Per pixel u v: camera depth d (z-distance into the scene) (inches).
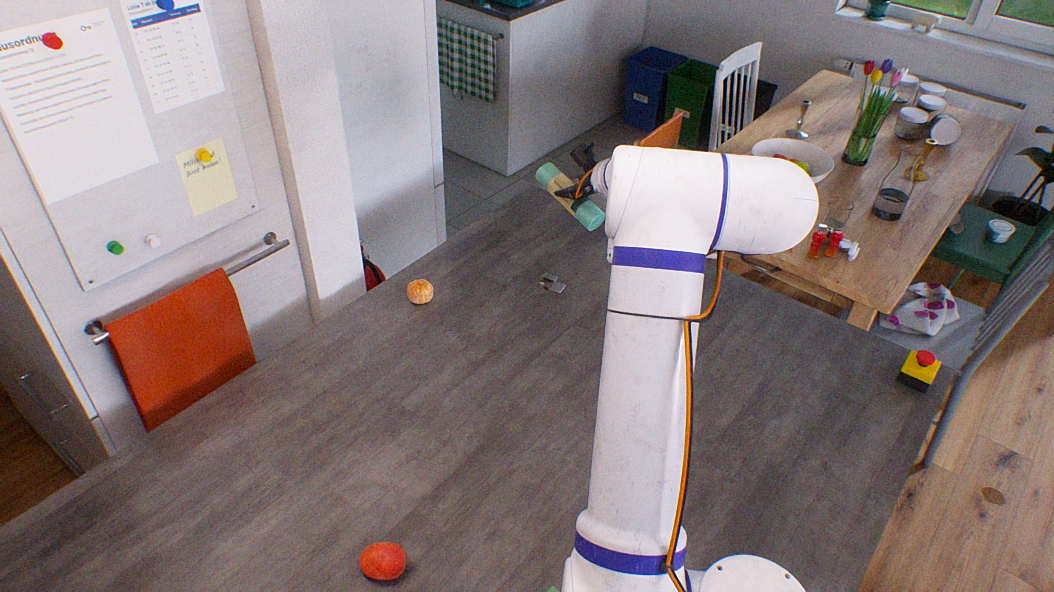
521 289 76.23
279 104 60.66
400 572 50.08
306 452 59.06
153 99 53.42
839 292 86.95
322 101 63.67
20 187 49.43
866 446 61.78
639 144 107.67
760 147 106.21
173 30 52.40
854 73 146.80
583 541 39.55
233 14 55.95
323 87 63.11
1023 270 95.33
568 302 74.89
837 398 65.94
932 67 141.76
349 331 70.28
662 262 37.84
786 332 72.61
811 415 64.24
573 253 81.50
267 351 74.30
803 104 112.83
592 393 65.24
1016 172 141.31
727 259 121.96
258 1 55.33
